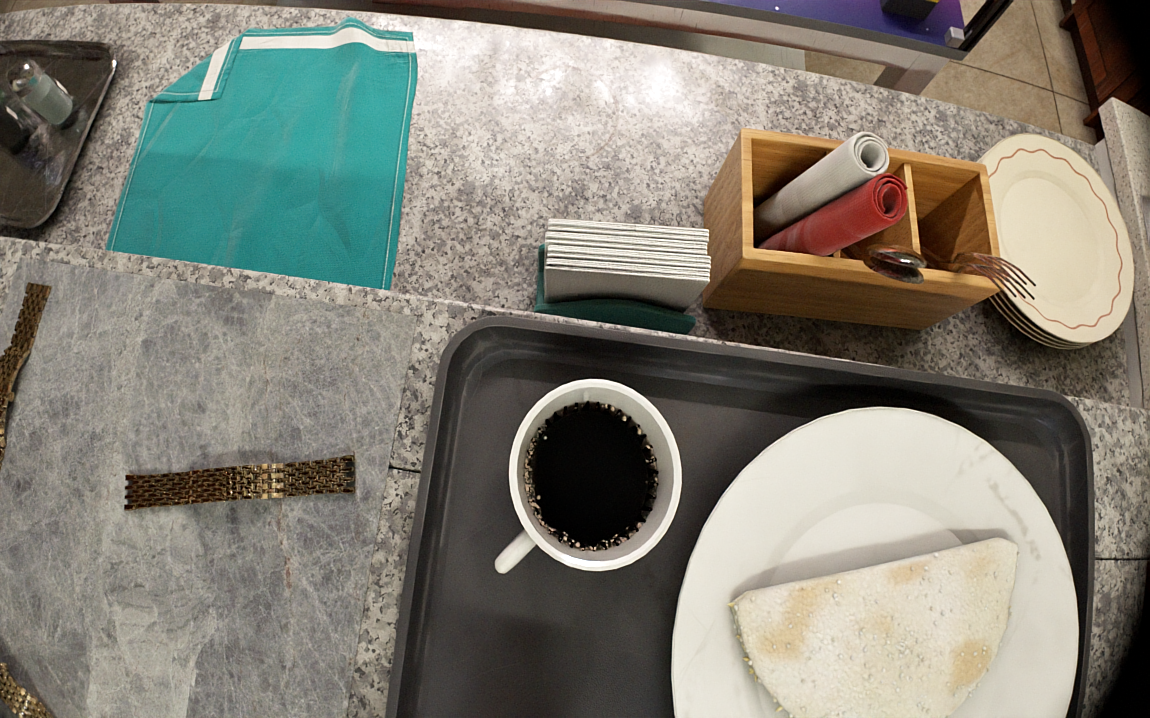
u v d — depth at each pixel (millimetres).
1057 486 317
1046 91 1581
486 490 319
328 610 304
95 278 349
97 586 304
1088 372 486
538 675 296
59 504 315
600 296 429
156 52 566
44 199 523
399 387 333
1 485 317
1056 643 279
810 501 306
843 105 550
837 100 552
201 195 524
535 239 514
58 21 581
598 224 393
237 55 562
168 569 308
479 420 328
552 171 530
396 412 330
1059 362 489
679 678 277
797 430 305
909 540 305
